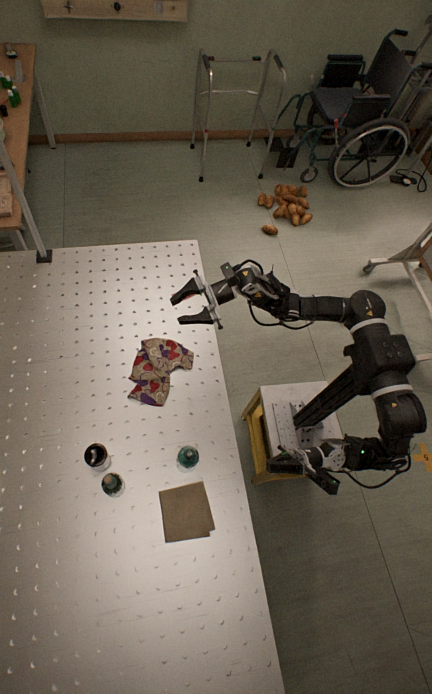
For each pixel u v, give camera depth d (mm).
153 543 1101
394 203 3117
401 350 998
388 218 3022
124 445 1217
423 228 3004
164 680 949
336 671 1621
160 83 2826
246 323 2427
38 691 920
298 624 1687
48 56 2549
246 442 2062
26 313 1414
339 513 1927
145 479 1173
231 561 1086
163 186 2964
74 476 1158
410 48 2902
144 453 1211
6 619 979
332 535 1874
